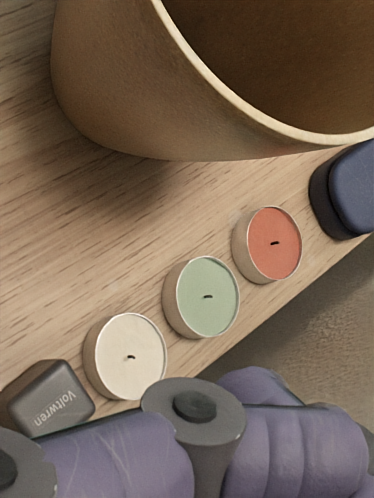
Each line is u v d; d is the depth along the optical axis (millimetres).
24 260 350
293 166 465
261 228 423
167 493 65
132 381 353
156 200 402
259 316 420
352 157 460
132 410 71
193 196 417
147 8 243
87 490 60
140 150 336
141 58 262
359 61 347
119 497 62
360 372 338
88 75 305
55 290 355
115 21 264
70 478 60
